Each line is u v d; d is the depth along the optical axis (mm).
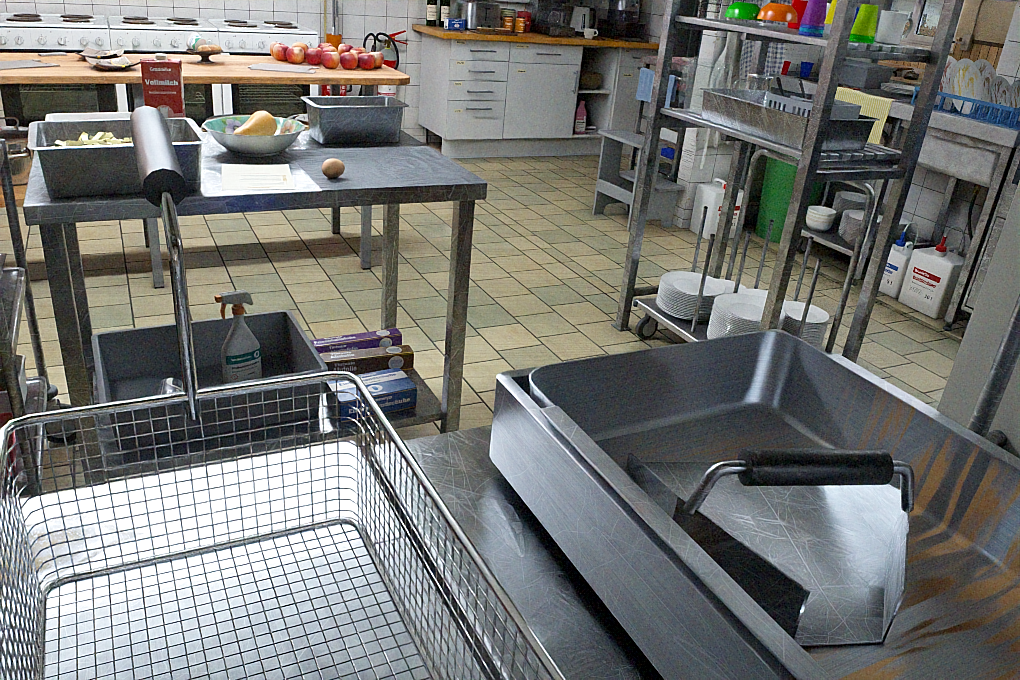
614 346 3088
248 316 2211
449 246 3986
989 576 603
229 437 1908
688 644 475
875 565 600
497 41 5450
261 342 2257
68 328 1555
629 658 537
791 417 798
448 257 3839
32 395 2002
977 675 510
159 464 1799
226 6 5112
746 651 427
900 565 544
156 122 500
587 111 6400
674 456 723
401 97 5908
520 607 572
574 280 3702
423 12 5704
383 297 2453
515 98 5698
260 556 596
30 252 3451
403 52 5767
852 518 653
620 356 722
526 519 665
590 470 564
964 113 3491
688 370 767
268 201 1607
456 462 731
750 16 2509
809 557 603
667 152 4741
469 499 683
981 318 757
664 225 4612
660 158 4747
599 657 536
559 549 634
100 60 2939
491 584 320
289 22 5149
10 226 1899
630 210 4435
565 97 5875
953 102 3450
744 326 2719
